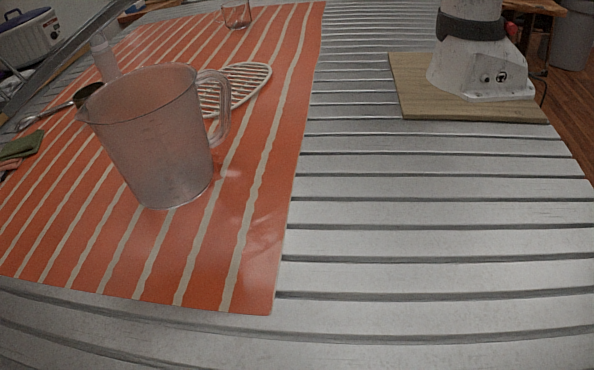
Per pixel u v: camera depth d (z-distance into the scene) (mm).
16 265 432
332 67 740
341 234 415
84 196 525
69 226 478
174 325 364
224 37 979
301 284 373
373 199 457
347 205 447
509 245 369
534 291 325
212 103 668
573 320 289
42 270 421
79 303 380
